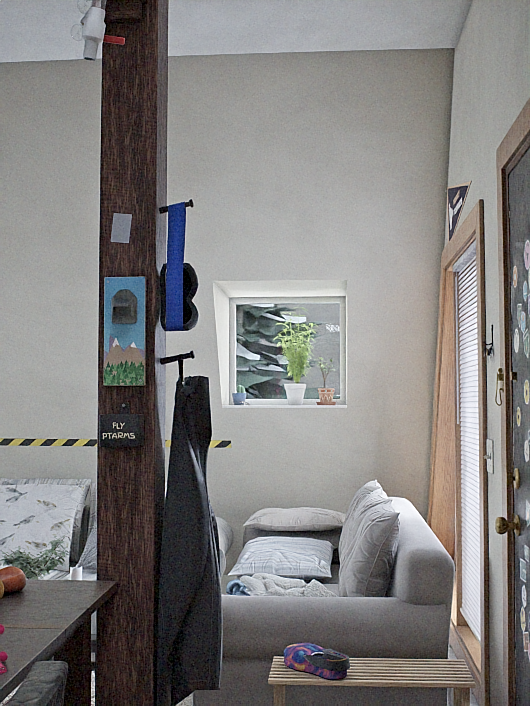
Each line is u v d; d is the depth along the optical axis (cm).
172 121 426.0
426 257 451.0
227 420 505.8
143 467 214.0
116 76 220.0
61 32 379.1
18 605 185.8
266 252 455.3
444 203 436.9
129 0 217.7
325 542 470.9
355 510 447.3
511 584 277.3
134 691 211.1
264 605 317.9
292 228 448.2
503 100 287.0
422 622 309.2
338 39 387.7
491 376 313.8
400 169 430.2
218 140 429.0
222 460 519.4
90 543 478.2
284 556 440.4
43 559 389.5
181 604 207.6
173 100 421.2
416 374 483.8
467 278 416.9
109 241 217.8
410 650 308.6
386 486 520.9
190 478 213.3
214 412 503.8
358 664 295.1
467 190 365.6
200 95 419.2
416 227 443.7
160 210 221.0
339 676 277.4
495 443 306.3
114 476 214.4
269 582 356.8
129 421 208.5
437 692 310.7
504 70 284.6
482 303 325.3
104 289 215.8
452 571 317.6
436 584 314.9
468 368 389.7
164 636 207.2
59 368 496.4
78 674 199.7
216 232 451.8
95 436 517.0
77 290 472.5
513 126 264.4
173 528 211.3
